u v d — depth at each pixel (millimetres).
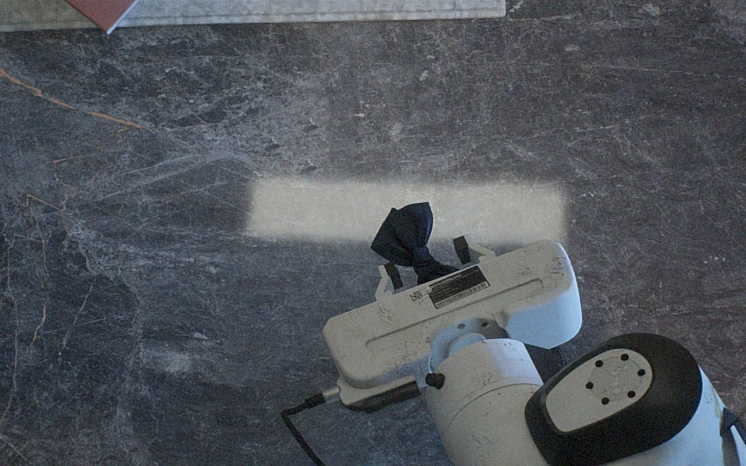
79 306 1173
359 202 1195
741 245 1185
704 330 1166
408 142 1208
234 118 1215
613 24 1236
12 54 1230
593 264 1181
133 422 1148
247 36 1234
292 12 1235
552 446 676
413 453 1141
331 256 1183
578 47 1230
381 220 1191
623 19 1237
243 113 1216
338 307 1172
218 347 1164
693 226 1189
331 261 1182
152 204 1195
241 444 1144
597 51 1229
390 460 1140
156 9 1236
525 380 744
